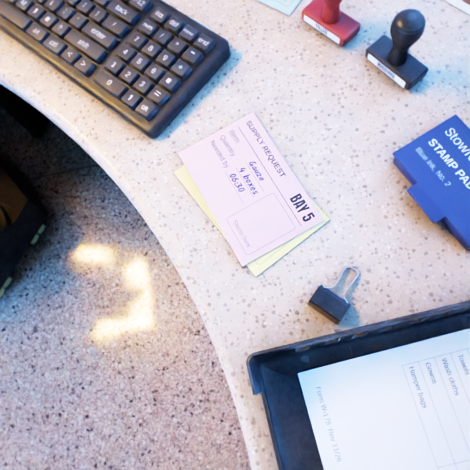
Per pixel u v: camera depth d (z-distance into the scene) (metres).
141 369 1.170
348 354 0.399
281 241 0.435
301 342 0.347
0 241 1.132
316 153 0.463
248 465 1.075
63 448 1.135
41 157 1.393
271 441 0.389
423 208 0.417
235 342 0.417
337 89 0.482
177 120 0.493
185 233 0.454
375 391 0.383
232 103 0.492
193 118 0.492
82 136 0.502
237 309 0.426
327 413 0.382
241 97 0.493
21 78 0.535
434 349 0.387
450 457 0.362
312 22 0.498
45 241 1.308
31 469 1.129
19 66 0.540
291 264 0.432
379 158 0.454
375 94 0.475
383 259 0.424
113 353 1.190
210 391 1.134
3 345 1.231
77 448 1.131
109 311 1.225
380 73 0.482
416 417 0.373
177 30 0.500
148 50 0.497
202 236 0.451
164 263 1.247
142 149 0.488
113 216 1.306
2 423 1.170
